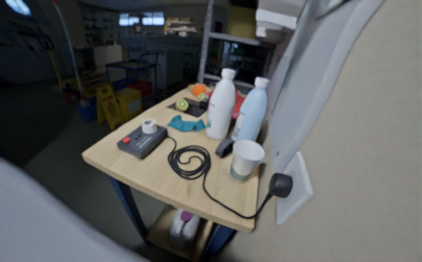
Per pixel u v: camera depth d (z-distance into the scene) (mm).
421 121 64
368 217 73
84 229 113
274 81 515
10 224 102
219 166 404
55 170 1213
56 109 2157
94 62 4395
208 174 375
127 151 379
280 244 175
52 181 1112
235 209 304
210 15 815
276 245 184
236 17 1187
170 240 758
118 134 453
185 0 5251
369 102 96
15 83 2865
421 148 62
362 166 90
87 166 1349
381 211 68
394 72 82
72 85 2824
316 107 179
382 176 73
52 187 1066
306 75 218
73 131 1752
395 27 91
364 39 113
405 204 61
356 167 96
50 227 105
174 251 739
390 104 79
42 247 93
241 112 424
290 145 223
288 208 180
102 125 1962
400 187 64
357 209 83
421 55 74
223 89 410
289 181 192
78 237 105
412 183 61
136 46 4754
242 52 1814
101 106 1822
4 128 1565
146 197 1214
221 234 395
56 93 2721
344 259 78
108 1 5454
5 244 93
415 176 61
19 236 97
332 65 145
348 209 91
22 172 146
